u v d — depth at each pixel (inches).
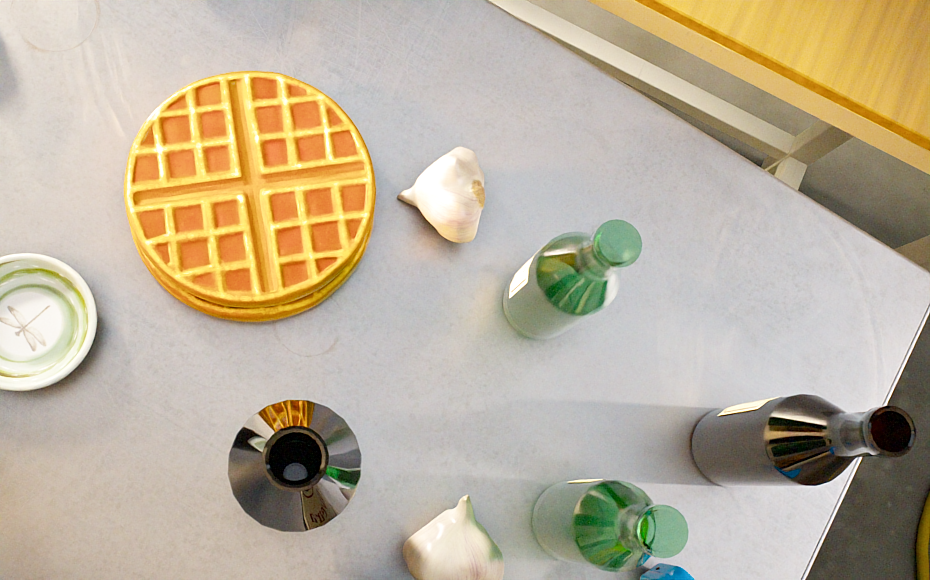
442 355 30.07
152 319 28.98
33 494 27.55
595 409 30.45
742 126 65.78
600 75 32.72
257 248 28.45
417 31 32.04
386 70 31.62
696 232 32.12
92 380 28.39
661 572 28.01
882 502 67.81
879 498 67.83
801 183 71.69
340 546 28.52
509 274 30.89
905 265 33.02
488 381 30.12
